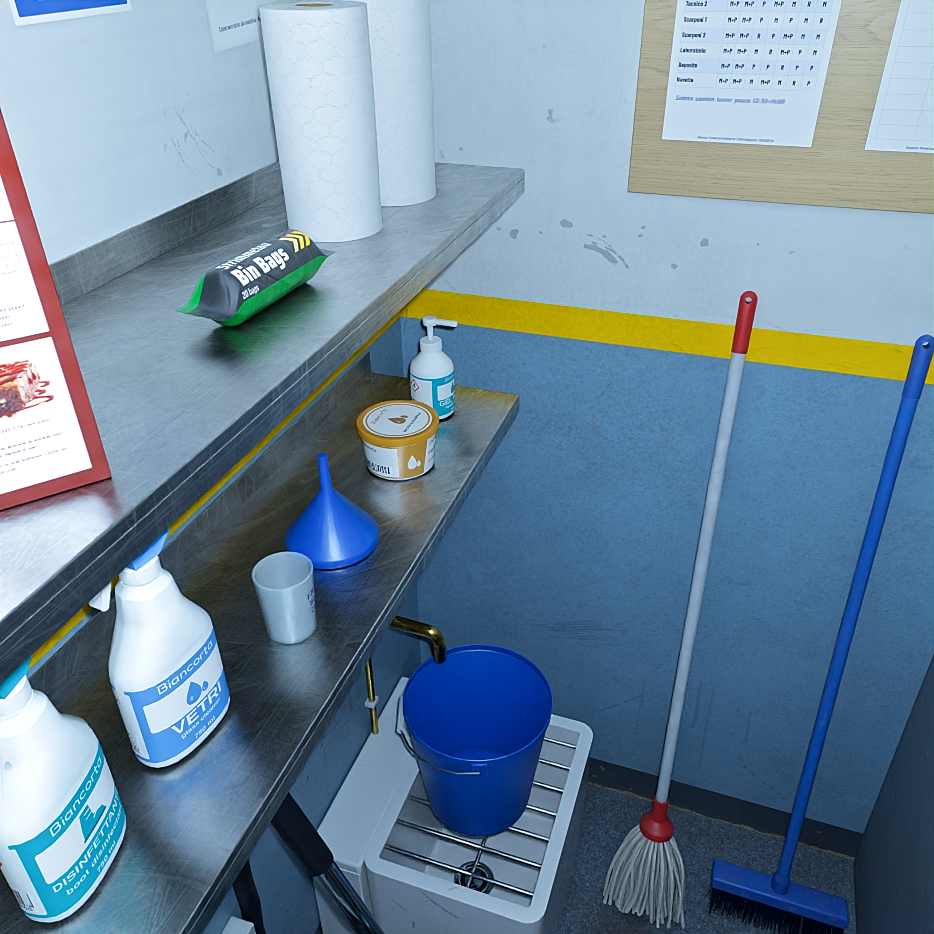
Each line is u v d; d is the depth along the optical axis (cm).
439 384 132.1
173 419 62.5
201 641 79.1
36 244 47.4
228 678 90.4
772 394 144.0
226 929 135.3
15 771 62.0
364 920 126.0
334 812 167.2
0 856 63.6
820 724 160.4
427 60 101.6
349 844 161.5
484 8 127.5
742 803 198.9
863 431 142.2
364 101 90.6
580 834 196.6
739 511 158.1
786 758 186.8
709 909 187.0
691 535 164.4
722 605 170.8
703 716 188.6
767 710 181.4
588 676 194.0
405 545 109.1
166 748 79.4
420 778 177.1
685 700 187.8
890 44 112.4
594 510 169.0
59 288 80.3
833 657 155.0
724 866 183.8
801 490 151.6
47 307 49.2
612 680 192.1
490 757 177.8
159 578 73.7
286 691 88.8
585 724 184.4
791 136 121.6
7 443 51.4
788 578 162.3
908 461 142.4
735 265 134.9
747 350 138.3
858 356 136.0
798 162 123.1
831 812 190.8
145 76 87.2
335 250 93.8
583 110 130.3
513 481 171.9
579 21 124.2
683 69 121.7
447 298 155.0
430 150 107.2
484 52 130.7
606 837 201.5
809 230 128.6
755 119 122.0
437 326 158.8
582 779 175.5
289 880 157.0
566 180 136.7
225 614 98.7
